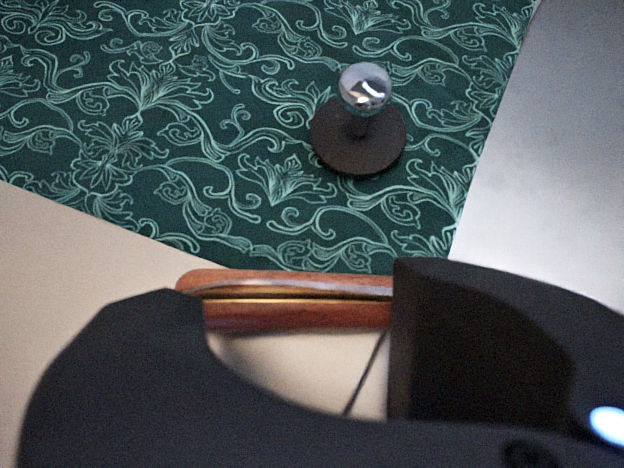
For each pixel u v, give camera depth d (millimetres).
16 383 166
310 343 170
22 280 180
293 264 181
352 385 165
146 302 91
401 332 116
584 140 201
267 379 166
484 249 183
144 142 199
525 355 69
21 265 182
